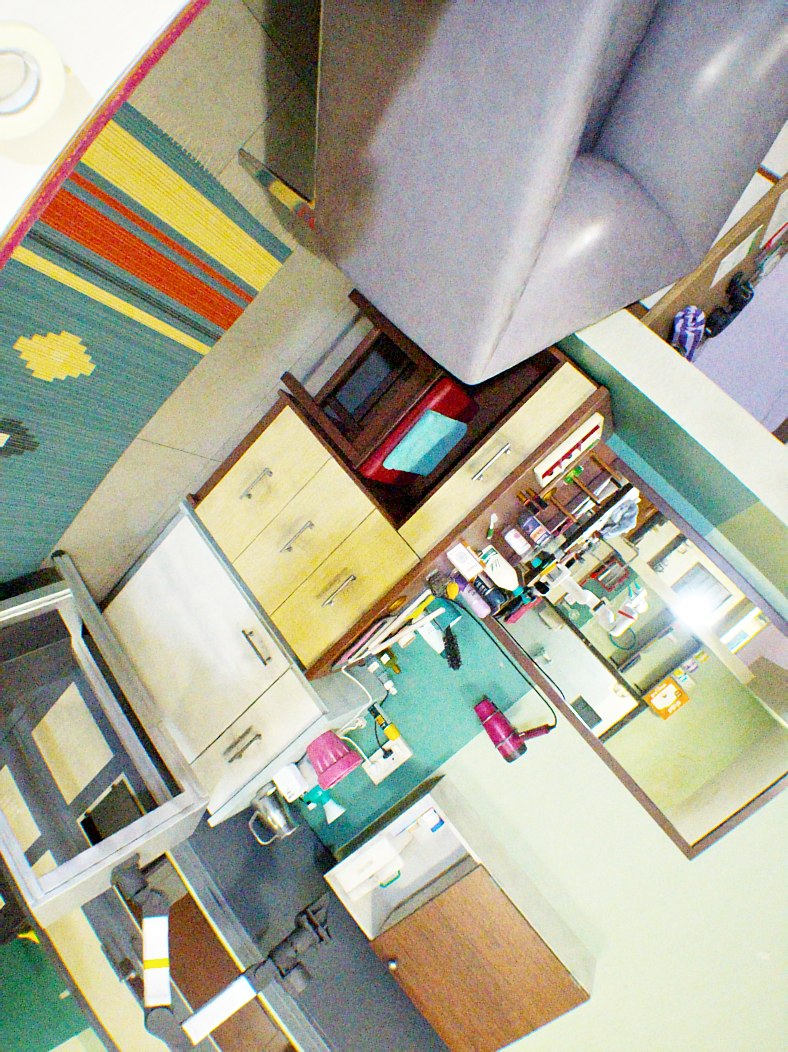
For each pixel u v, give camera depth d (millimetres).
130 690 1448
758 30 757
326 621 1593
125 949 1645
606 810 1688
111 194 985
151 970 1180
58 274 1031
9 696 1529
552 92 531
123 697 1818
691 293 1277
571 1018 1647
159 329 1292
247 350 1538
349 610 1570
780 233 1385
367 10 639
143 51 266
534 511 1514
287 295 1482
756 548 1415
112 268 1100
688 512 1690
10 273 965
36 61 225
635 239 979
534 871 1744
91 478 1496
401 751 1901
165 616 1801
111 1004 1651
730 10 758
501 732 1721
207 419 1638
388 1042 1517
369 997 1607
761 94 830
